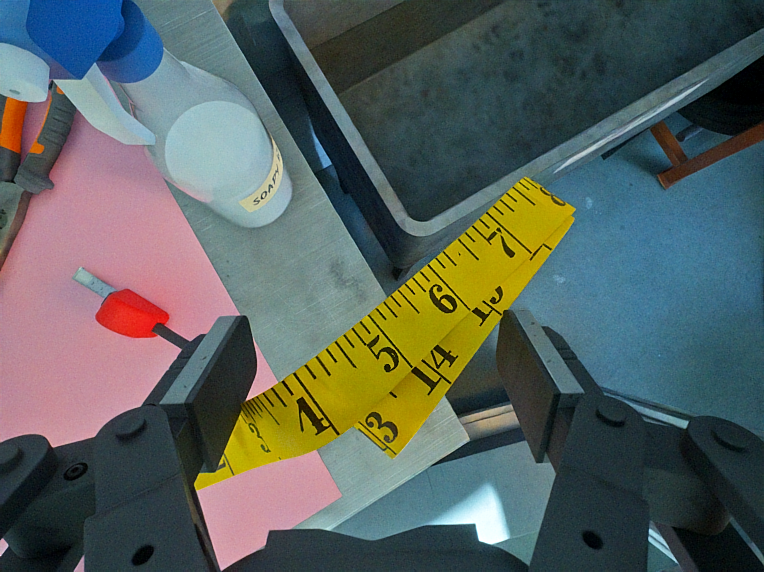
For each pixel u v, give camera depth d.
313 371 0.092
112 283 0.378
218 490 0.365
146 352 0.374
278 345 0.380
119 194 0.387
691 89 0.684
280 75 0.795
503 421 1.102
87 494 0.068
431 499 0.977
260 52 0.712
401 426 0.106
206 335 0.101
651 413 0.820
